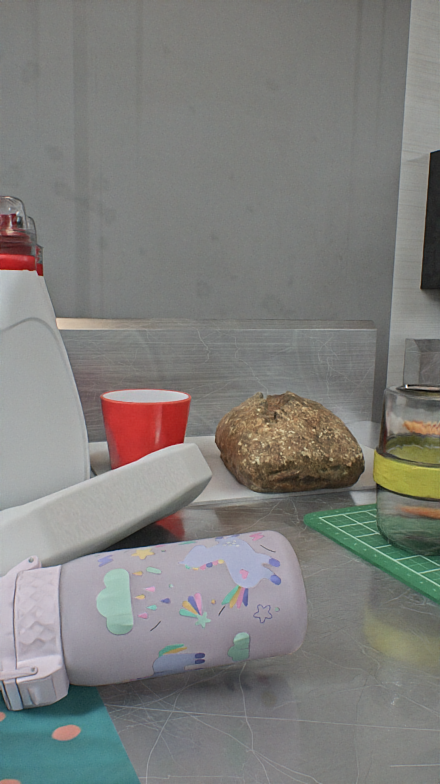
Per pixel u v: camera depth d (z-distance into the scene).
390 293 1.081
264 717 0.311
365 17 0.984
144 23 0.843
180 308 0.924
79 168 0.835
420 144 1.063
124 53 0.838
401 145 1.047
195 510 0.604
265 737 0.296
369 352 1.045
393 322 1.093
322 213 1.002
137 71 0.849
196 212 0.913
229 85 0.906
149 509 0.466
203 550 0.332
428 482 0.477
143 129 0.863
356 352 1.034
